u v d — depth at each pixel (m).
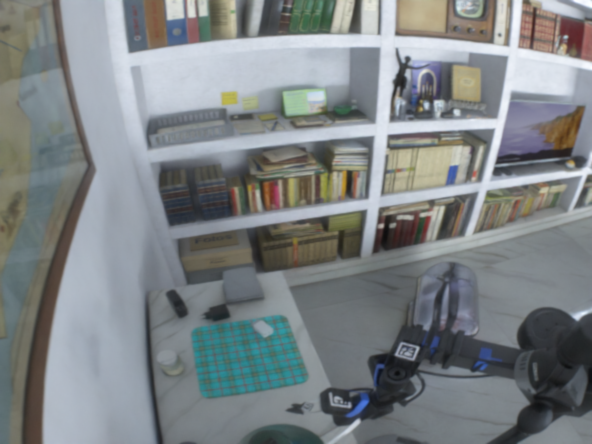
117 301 0.863
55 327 0.482
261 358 0.976
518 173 2.185
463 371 1.640
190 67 1.589
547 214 2.583
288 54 1.665
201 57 1.571
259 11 1.243
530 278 2.168
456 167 1.999
